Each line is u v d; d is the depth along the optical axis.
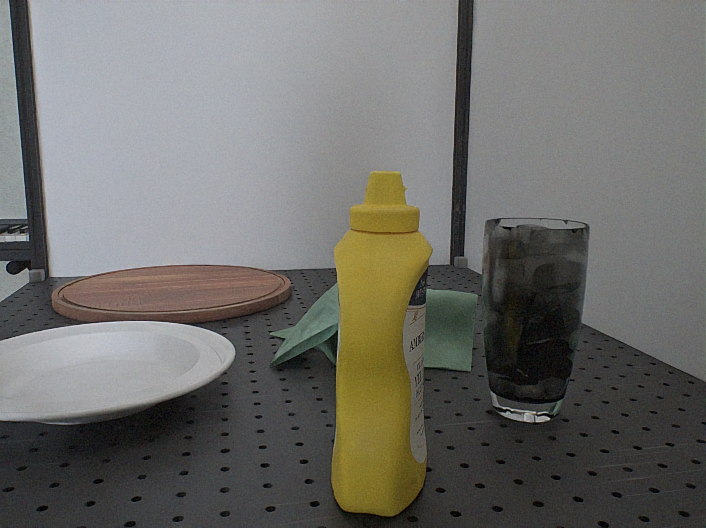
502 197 0.951
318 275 1.022
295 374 0.569
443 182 1.101
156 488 0.376
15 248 1.502
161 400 0.436
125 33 0.955
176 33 0.970
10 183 1.819
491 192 0.990
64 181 0.973
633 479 0.390
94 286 0.859
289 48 1.008
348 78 1.036
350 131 1.052
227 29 0.984
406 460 0.345
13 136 1.800
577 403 0.508
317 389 0.534
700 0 0.548
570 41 0.754
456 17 1.055
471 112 1.060
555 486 0.381
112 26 0.950
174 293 0.821
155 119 0.985
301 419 0.474
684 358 0.580
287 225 1.057
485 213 1.015
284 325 0.728
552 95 0.799
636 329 0.647
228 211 1.033
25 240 1.513
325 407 0.496
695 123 0.558
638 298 0.643
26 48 0.913
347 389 0.341
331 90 1.034
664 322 0.605
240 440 0.439
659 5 0.599
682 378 0.565
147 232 1.012
